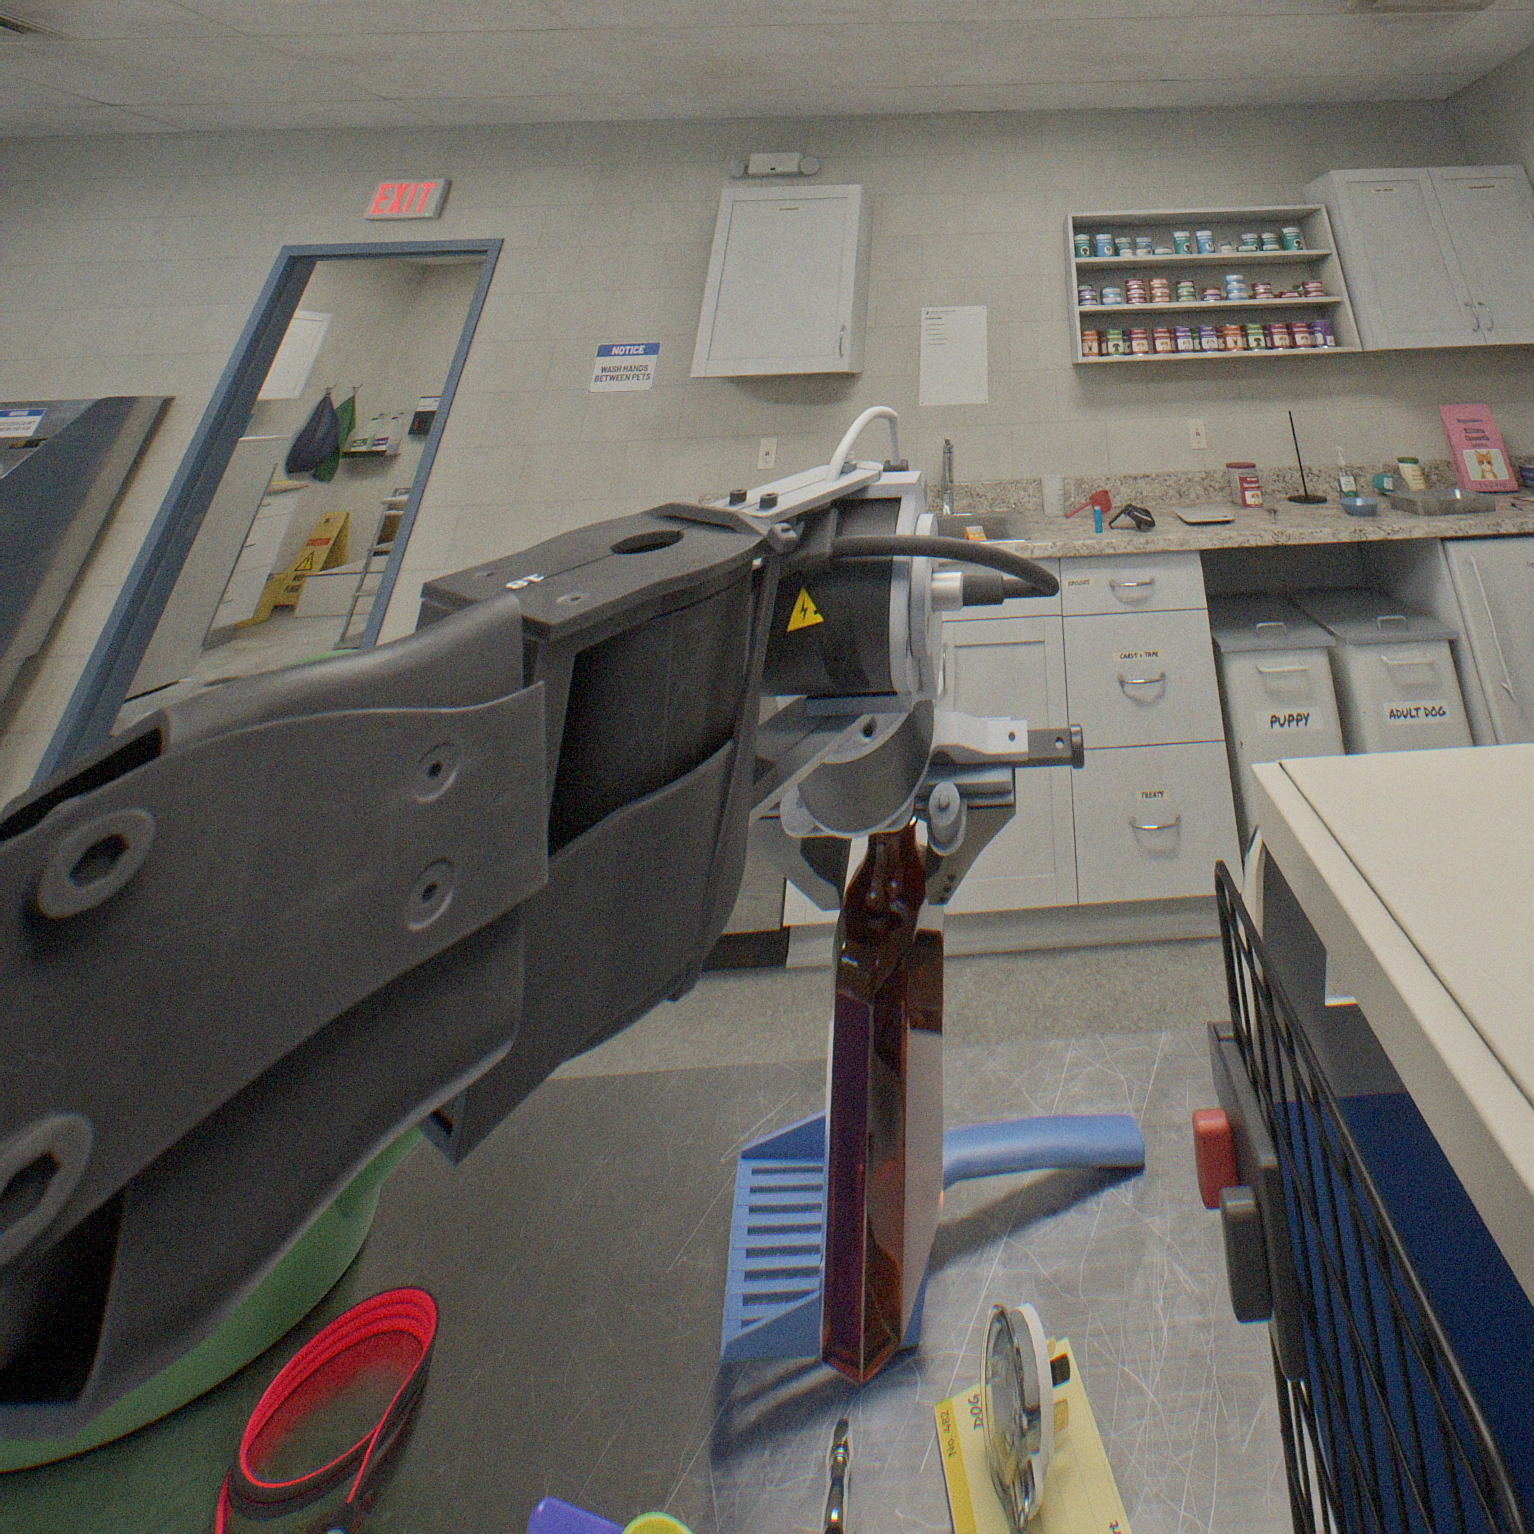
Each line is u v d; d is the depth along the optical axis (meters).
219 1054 0.081
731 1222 0.392
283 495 4.621
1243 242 3.039
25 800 0.109
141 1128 0.075
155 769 0.088
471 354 2.816
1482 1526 0.277
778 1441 0.325
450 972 0.101
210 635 4.253
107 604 2.408
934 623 0.234
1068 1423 0.325
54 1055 0.074
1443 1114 0.211
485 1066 0.101
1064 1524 0.296
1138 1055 0.503
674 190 3.164
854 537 0.211
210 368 2.769
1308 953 0.357
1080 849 1.761
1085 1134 0.435
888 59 2.799
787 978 1.675
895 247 3.064
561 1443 0.327
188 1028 0.080
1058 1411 0.323
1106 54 2.835
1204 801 1.809
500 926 0.107
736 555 0.165
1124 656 1.946
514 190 3.146
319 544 5.213
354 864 0.096
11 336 2.807
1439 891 0.271
